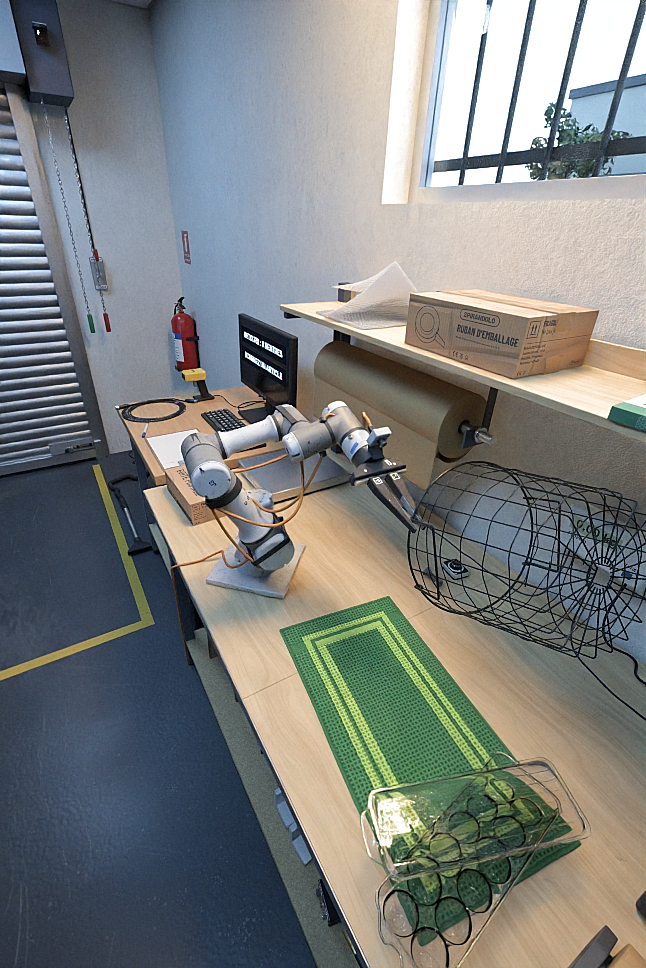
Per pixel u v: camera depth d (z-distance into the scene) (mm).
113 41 2610
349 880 644
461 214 1127
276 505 1486
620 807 735
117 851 1382
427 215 1220
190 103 2425
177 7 2280
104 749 1645
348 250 1551
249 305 2382
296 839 1273
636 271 832
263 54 1716
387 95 1242
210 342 3097
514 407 1127
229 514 914
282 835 1295
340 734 825
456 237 1156
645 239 809
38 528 2785
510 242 1033
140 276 3217
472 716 862
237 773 1586
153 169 2976
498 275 1079
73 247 2947
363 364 1321
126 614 2204
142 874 1336
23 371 3068
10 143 2544
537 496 1130
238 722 1582
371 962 574
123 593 2326
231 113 2050
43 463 3384
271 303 2154
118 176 2900
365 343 1592
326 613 1082
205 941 1216
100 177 2856
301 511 1459
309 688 904
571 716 871
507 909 622
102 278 3081
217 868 1353
